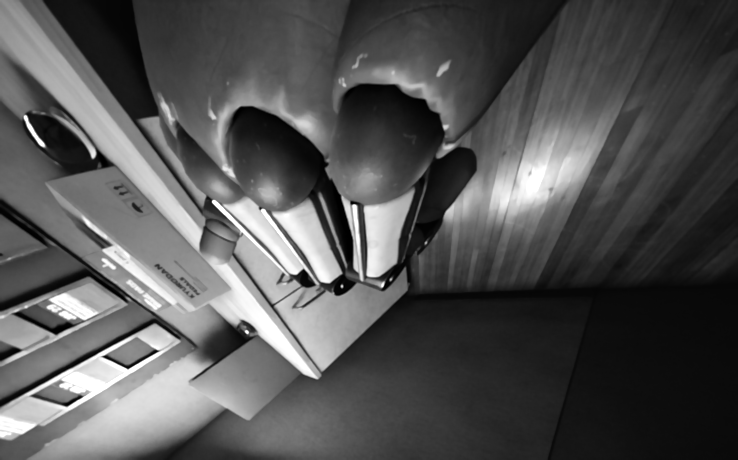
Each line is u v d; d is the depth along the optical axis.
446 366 0.672
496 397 0.537
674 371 0.442
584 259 0.651
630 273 0.622
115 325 0.571
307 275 0.085
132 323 0.595
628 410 0.420
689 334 0.486
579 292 0.699
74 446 0.617
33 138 0.288
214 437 0.819
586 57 0.416
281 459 0.630
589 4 0.379
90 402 0.593
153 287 0.443
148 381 0.689
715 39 0.351
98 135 0.299
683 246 0.534
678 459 0.348
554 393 0.494
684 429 0.372
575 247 0.640
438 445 0.500
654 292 0.604
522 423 0.471
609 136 0.469
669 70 0.387
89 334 0.543
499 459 0.436
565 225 0.615
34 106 0.327
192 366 0.771
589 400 0.458
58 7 0.372
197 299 0.458
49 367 0.515
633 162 0.479
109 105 0.255
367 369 0.799
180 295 0.437
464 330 0.769
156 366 0.675
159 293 0.456
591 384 0.480
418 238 0.058
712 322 0.488
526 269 0.753
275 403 0.843
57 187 0.306
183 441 0.852
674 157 0.449
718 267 0.531
